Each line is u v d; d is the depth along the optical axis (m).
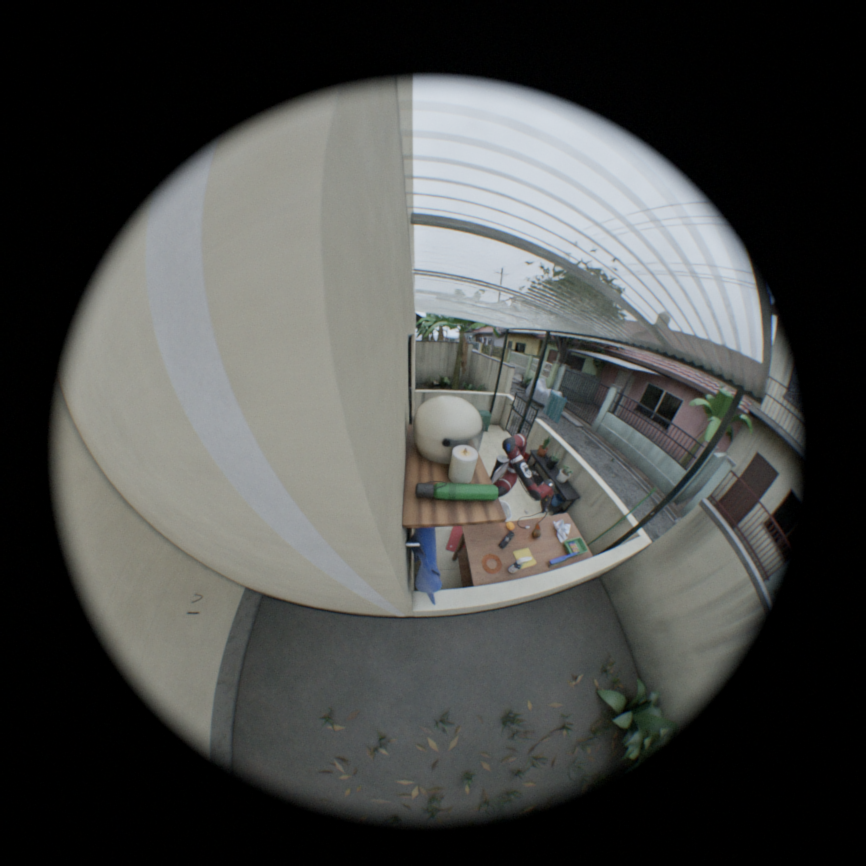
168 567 0.413
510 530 1.355
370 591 0.390
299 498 0.134
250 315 0.053
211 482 0.122
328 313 0.062
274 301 0.052
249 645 0.762
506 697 0.668
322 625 1.128
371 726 0.485
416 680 0.843
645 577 0.844
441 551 1.902
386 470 0.231
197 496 0.140
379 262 0.129
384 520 0.205
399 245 0.247
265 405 0.082
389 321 0.221
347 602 0.609
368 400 0.140
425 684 0.816
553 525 1.361
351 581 0.319
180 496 0.144
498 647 1.037
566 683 0.633
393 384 0.296
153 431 0.076
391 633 1.160
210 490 0.130
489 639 1.104
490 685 0.775
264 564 0.300
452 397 0.598
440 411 0.558
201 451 0.097
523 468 1.089
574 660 0.782
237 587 0.944
